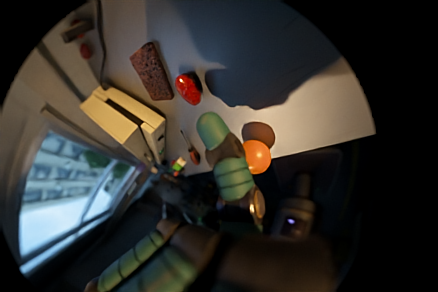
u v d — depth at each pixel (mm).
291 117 57
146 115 189
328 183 266
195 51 57
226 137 71
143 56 73
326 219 554
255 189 63
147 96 167
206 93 102
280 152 99
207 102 114
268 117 77
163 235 57
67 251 341
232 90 80
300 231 247
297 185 446
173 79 104
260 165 94
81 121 228
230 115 111
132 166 1385
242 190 62
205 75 80
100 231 1127
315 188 396
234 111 102
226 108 105
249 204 55
